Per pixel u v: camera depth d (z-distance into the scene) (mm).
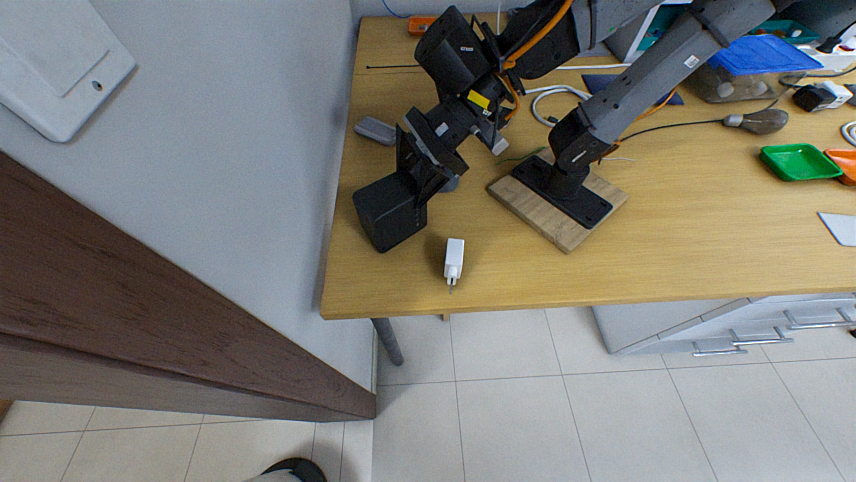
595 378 1106
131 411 1063
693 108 743
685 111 737
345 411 691
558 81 812
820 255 519
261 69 389
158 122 228
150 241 216
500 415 1046
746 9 310
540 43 333
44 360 162
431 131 402
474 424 1033
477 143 681
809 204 579
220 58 306
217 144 295
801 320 789
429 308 475
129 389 255
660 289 488
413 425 1033
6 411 1065
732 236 541
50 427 1039
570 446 997
